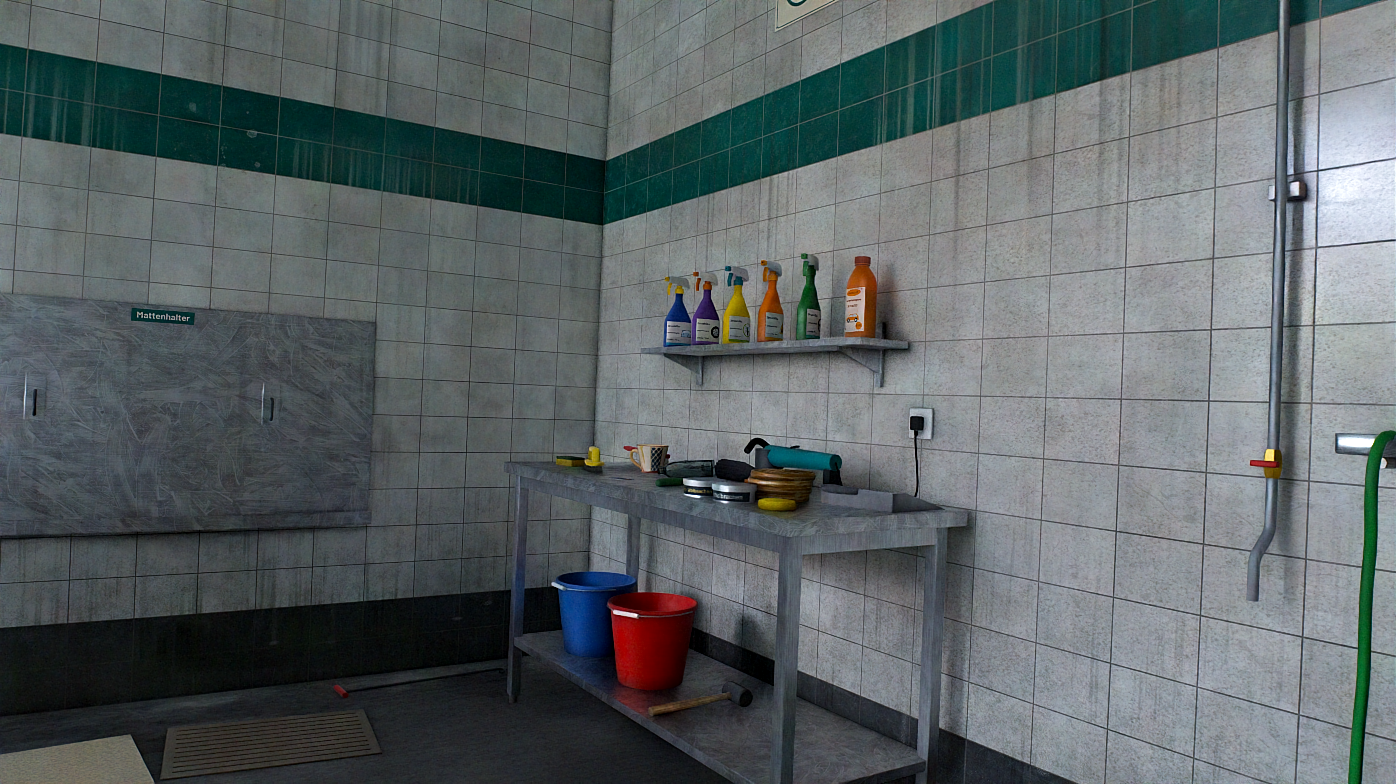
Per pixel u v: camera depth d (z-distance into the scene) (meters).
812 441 2.968
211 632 3.375
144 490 3.241
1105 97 2.144
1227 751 1.850
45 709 3.090
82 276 3.139
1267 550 1.806
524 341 4.049
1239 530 1.853
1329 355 1.727
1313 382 1.749
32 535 3.067
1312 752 1.719
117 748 2.805
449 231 3.856
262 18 3.443
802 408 3.016
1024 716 2.259
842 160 2.903
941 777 2.466
